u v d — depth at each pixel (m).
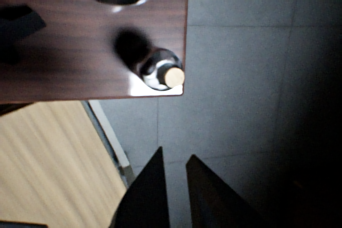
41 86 0.287
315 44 1.345
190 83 1.206
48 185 0.478
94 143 0.482
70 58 0.288
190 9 1.121
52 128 0.455
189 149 1.294
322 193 1.310
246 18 1.205
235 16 1.187
